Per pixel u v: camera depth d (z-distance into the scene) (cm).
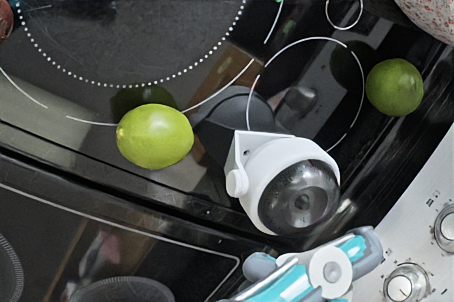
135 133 30.4
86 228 39.7
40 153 33.2
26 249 38.1
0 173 32.4
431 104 45.5
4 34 25.4
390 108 38.7
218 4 32.4
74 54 30.0
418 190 40.6
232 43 34.9
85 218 39.0
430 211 38.8
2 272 38.4
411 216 40.4
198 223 45.6
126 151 31.0
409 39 42.4
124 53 31.7
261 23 34.8
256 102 39.3
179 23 32.1
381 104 39.2
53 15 27.5
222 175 42.7
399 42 42.1
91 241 40.9
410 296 34.9
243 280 53.7
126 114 32.0
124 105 34.3
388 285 37.1
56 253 39.9
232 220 46.8
